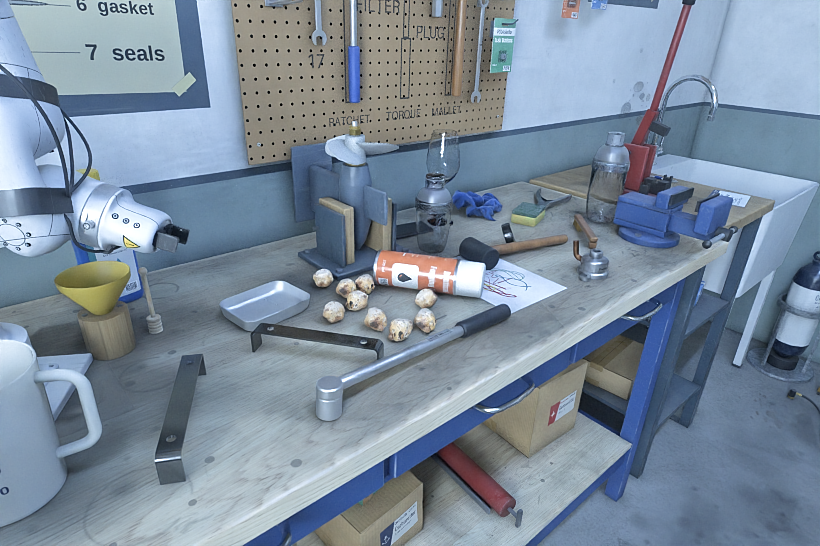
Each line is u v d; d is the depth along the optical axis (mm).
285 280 1003
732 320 2663
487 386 751
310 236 1214
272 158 1099
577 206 1491
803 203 1921
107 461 582
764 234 1718
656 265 1128
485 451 1512
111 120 901
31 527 505
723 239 1143
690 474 1784
